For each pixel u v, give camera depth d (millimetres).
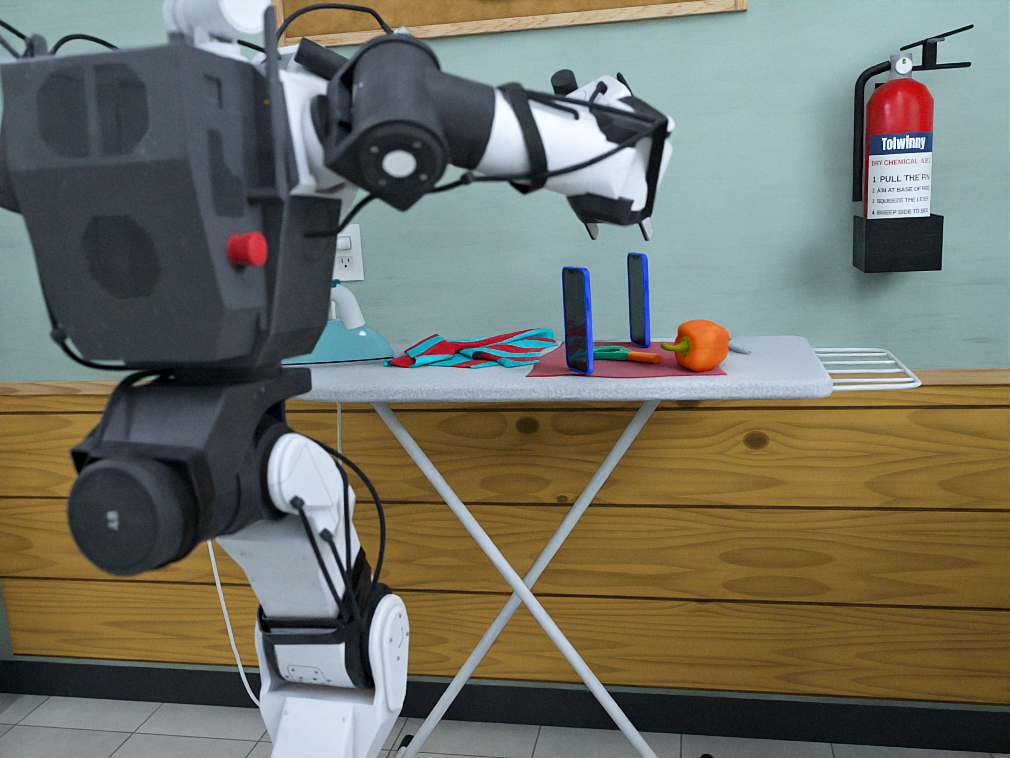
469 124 949
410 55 949
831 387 1343
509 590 2020
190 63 831
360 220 1913
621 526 1941
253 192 916
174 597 2186
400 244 1907
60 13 1940
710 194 1772
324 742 1245
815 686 1935
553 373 1462
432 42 1809
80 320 932
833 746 1944
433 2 1779
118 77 839
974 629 1848
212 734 2113
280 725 1271
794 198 1745
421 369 1561
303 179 942
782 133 1725
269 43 890
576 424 1913
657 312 1838
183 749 2062
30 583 2256
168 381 1024
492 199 1852
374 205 1900
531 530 1981
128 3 1908
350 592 1171
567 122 990
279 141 902
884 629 1882
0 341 2134
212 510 934
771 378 1353
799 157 1728
